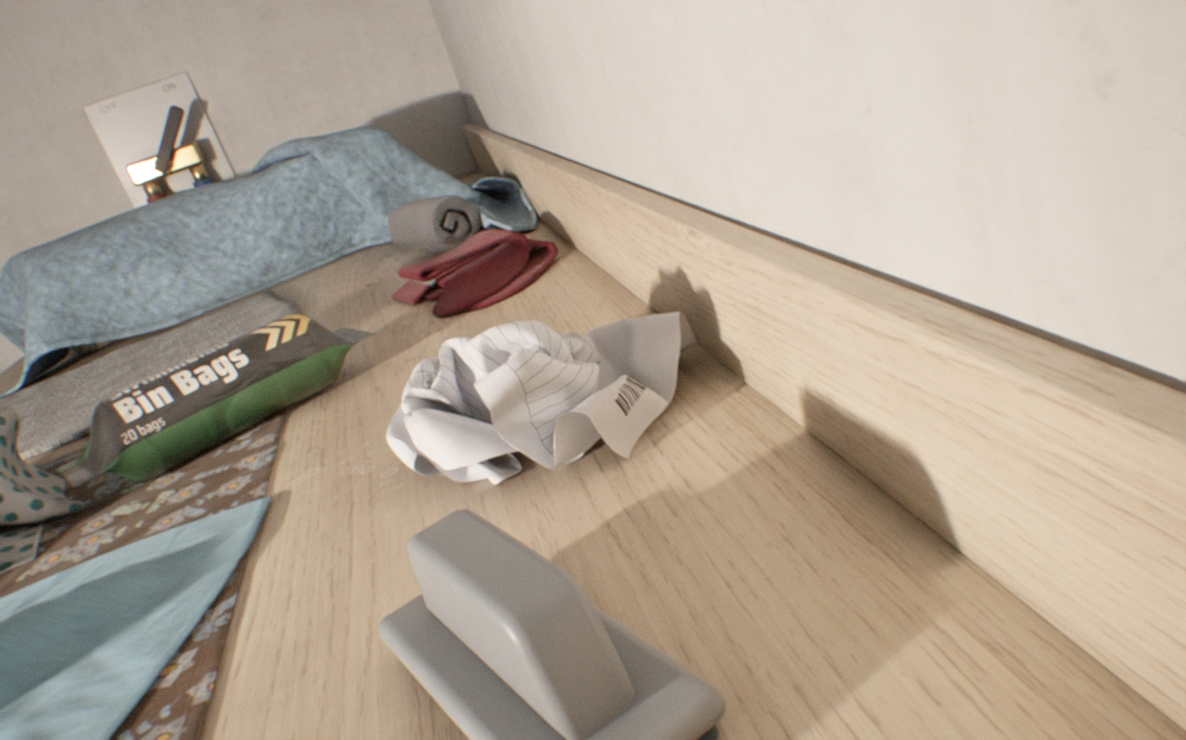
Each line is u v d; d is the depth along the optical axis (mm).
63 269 981
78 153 1334
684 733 215
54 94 1306
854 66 251
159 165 1302
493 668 246
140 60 1318
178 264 1020
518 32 735
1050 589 219
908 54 224
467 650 266
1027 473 209
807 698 231
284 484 480
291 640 336
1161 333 178
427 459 442
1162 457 163
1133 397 176
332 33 1362
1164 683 189
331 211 1074
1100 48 165
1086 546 197
